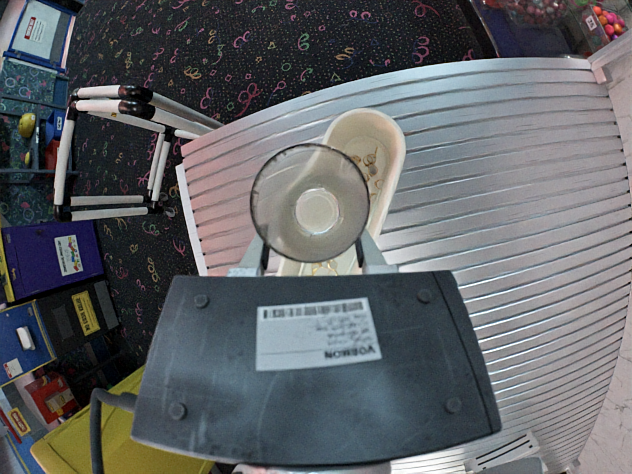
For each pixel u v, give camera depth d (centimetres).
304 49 117.9
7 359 72.4
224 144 55.2
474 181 44.9
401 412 6.6
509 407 48.5
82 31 158.6
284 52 120.4
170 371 7.4
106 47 150.2
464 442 5.7
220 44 127.3
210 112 134.7
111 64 150.1
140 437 5.6
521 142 41.1
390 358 8.0
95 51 154.4
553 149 39.2
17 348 82.4
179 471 107.5
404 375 7.5
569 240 41.2
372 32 108.8
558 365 44.1
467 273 47.7
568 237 40.8
